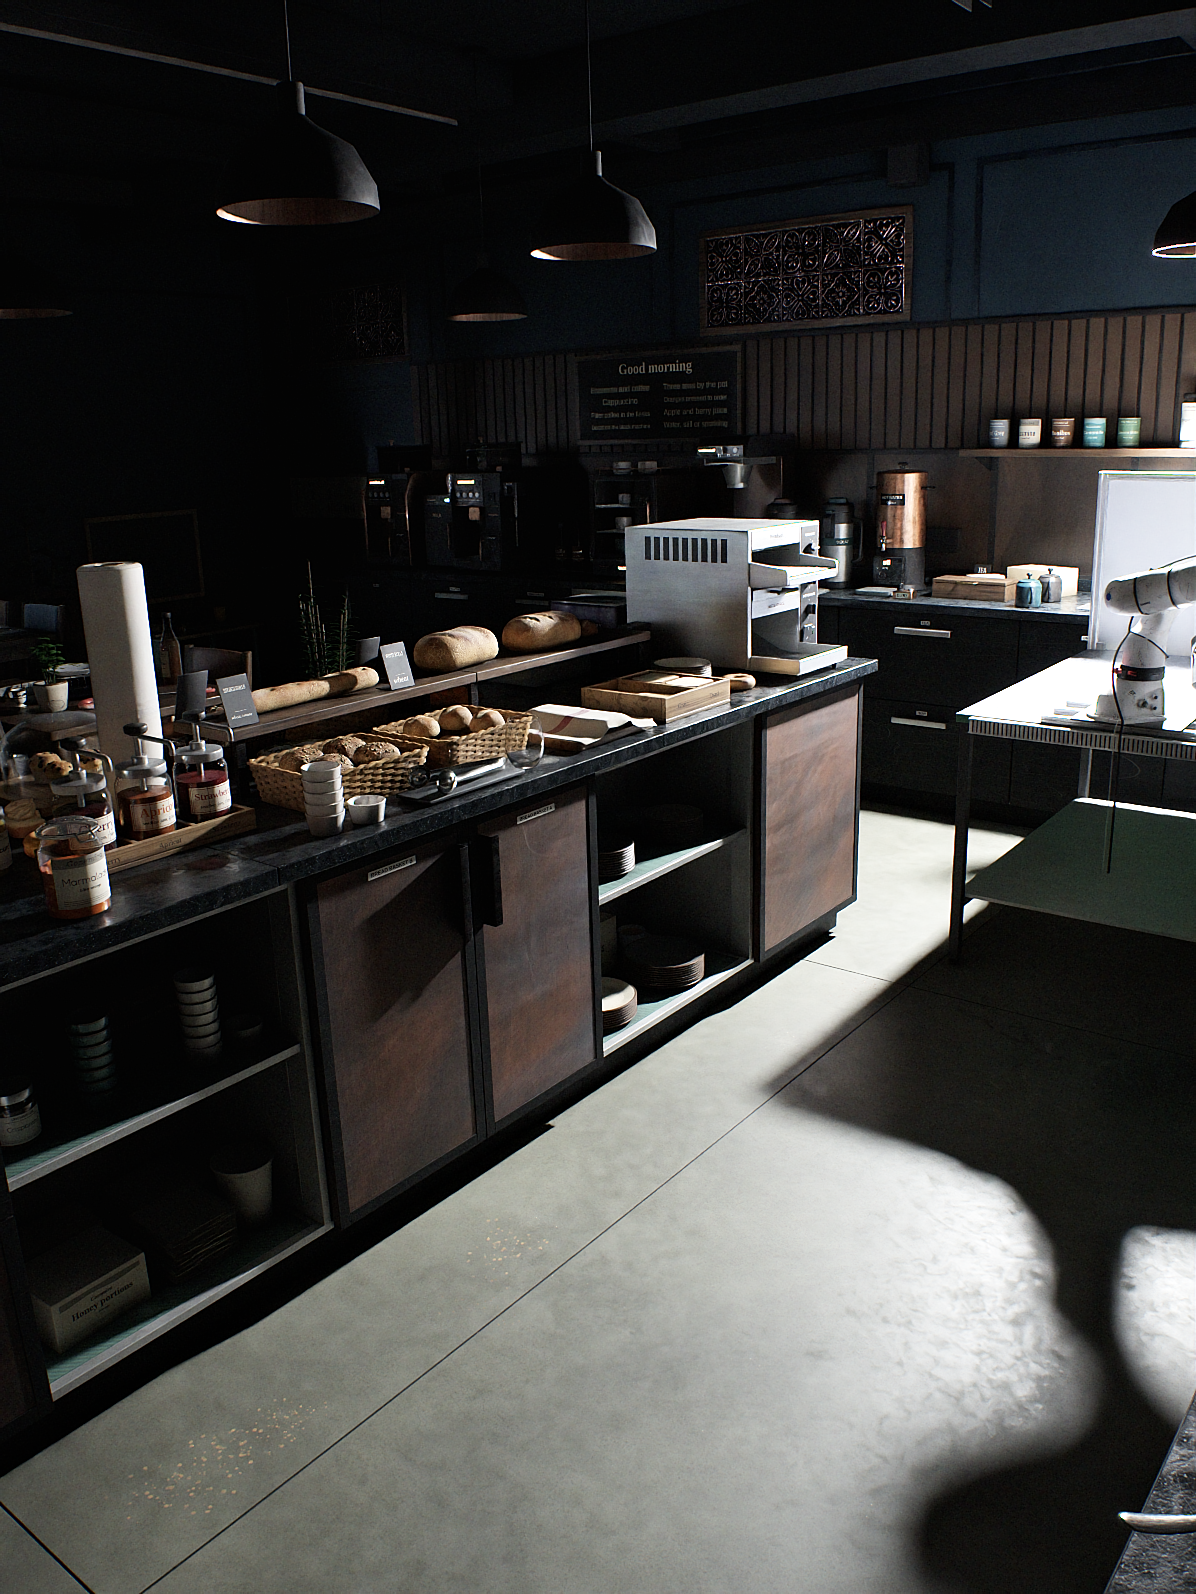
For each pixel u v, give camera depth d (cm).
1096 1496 192.7
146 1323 221.2
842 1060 333.3
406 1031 256.3
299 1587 181.6
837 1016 358.3
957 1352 225.7
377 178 583.3
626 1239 261.9
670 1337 232.6
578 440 682.4
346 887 237.5
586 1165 289.2
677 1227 265.4
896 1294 241.9
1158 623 339.2
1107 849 419.5
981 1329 231.3
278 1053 234.8
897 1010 360.6
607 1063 327.8
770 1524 190.6
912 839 507.7
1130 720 338.8
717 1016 360.8
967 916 427.2
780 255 588.1
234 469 826.7
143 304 756.6
